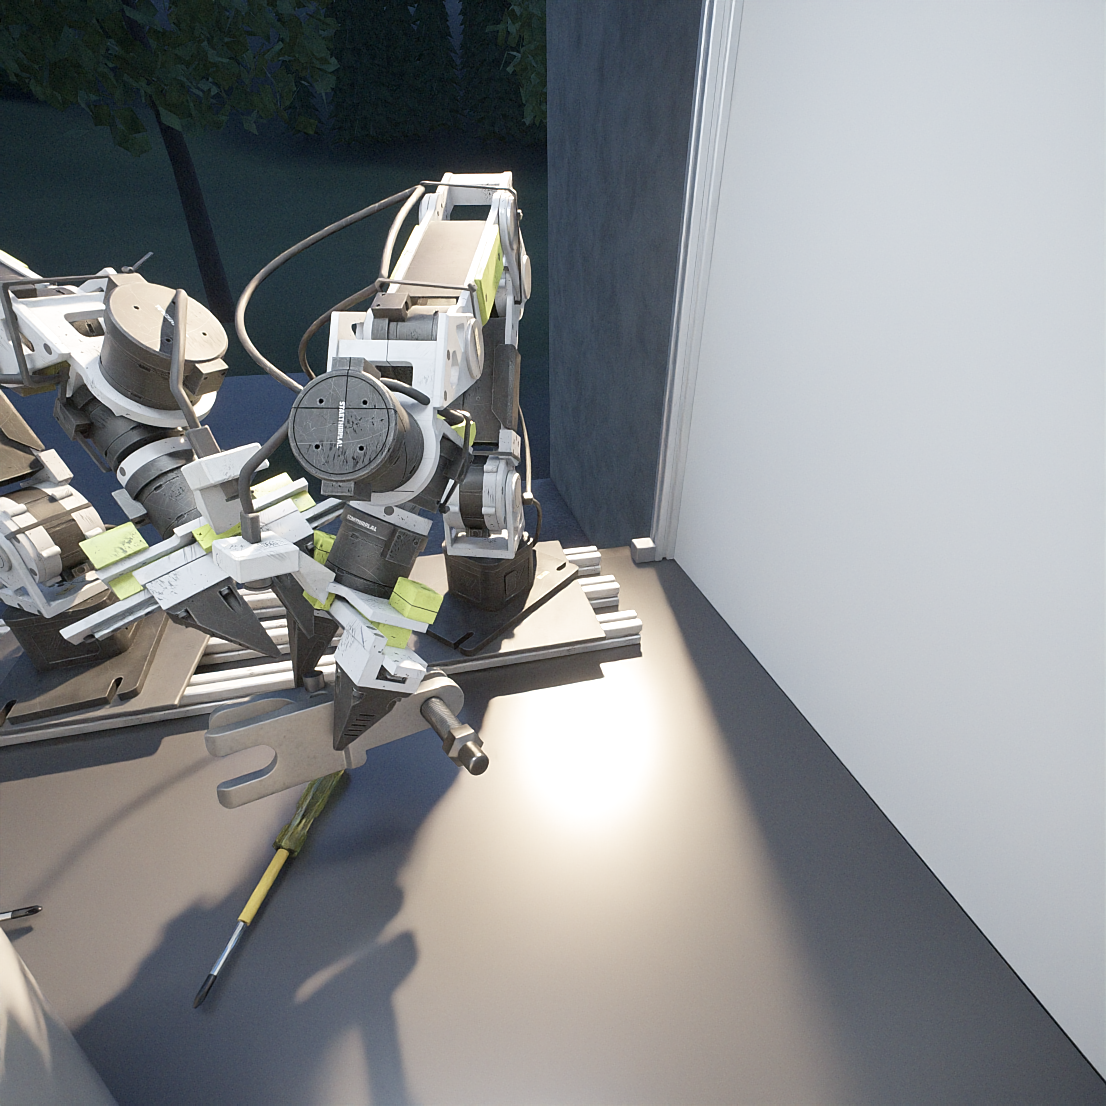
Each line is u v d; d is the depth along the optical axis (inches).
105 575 13.46
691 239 23.91
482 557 24.29
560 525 105.70
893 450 16.16
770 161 19.91
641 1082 12.57
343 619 13.82
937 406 14.60
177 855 17.21
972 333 13.44
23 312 12.82
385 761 20.23
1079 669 12.03
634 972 14.44
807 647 21.24
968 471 13.97
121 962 14.69
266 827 18.00
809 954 14.78
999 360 12.89
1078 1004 12.92
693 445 28.41
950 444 14.37
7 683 21.25
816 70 17.27
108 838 17.70
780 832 17.77
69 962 14.70
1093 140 10.66
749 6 20.00
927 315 14.56
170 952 14.89
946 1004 13.81
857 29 15.61
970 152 12.96
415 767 19.99
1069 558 11.96
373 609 13.10
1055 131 11.25
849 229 16.76
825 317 18.18
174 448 14.78
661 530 31.30
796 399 20.10
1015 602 13.21
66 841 17.62
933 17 13.43
